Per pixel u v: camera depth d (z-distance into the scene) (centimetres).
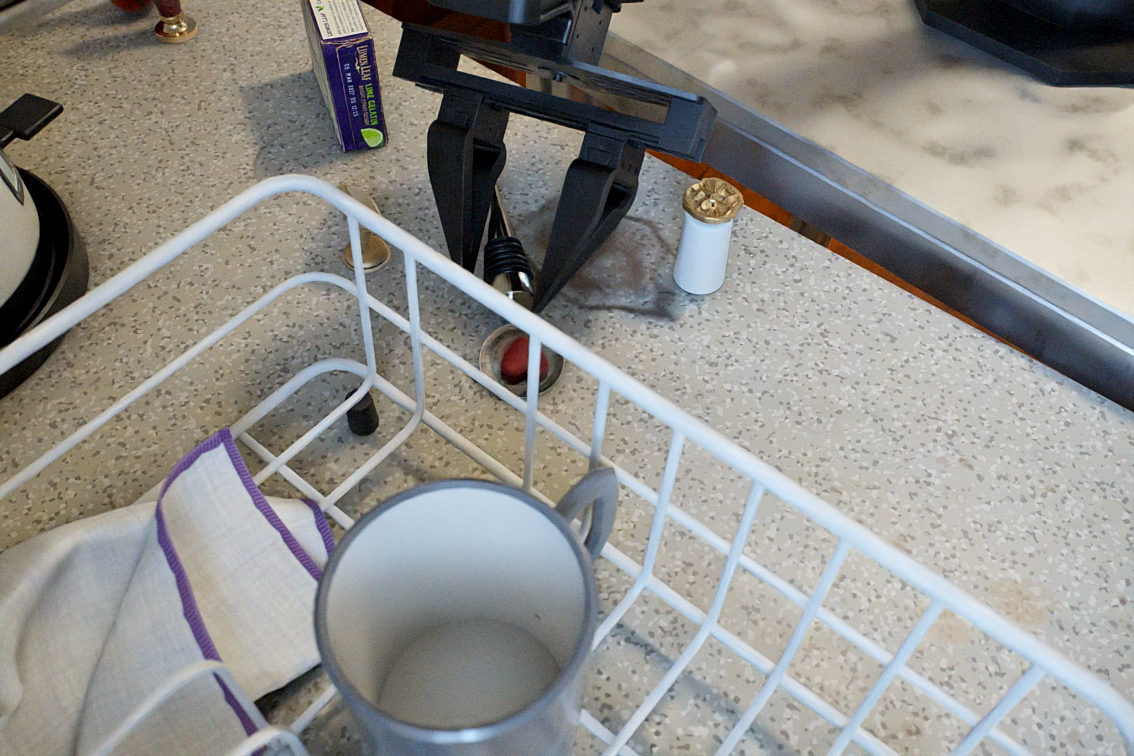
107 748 27.4
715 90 55.4
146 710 28.0
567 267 47.2
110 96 60.3
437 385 47.4
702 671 39.0
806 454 45.3
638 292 51.2
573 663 27.0
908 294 51.3
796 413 46.7
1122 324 45.9
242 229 53.6
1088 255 47.9
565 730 30.3
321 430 43.0
